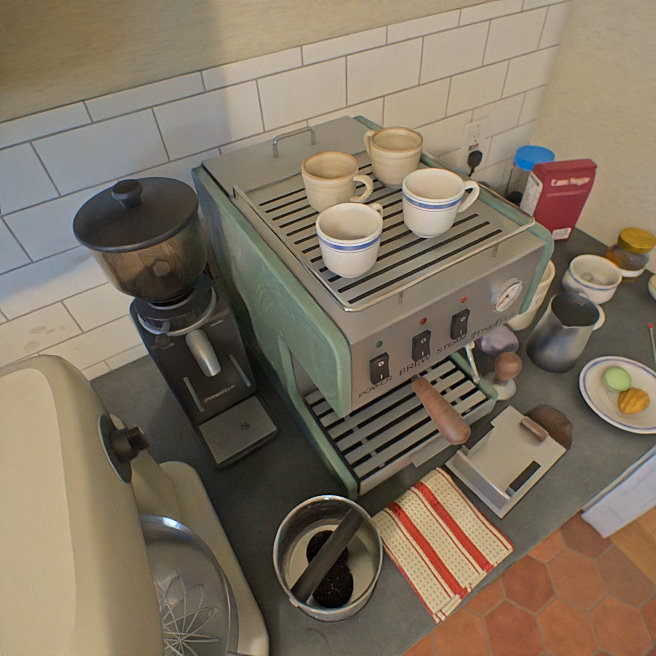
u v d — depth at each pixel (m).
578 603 1.298
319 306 0.403
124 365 0.830
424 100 0.805
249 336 0.763
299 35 0.622
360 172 0.563
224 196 0.534
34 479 0.323
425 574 0.565
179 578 0.520
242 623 0.516
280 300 0.462
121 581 0.296
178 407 0.762
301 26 0.616
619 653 1.211
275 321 0.527
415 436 0.628
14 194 0.553
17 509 0.309
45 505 0.310
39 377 0.387
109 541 0.308
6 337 0.669
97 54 0.513
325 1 0.610
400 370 0.461
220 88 0.604
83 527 0.302
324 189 0.461
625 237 0.865
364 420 0.650
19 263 0.610
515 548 0.588
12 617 0.264
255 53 0.607
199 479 0.645
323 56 0.651
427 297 0.409
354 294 0.416
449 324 0.453
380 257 0.449
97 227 0.461
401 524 0.607
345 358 0.382
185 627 0.506
